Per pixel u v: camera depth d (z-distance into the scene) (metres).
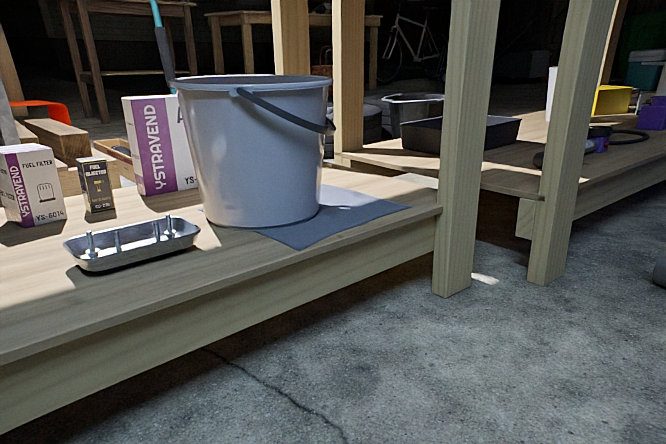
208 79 0.937
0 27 3.558
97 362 0.605
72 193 1.687
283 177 0.807
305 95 0.777
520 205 1.056
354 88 1.435
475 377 0.778
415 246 0.965
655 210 1.524
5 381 0.549
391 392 0.745
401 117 2.220
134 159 1.040
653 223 1.419
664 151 1.365
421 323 0.926
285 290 0.771
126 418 0.709
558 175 0.981
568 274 1.118
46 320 0.578
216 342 0.878
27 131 1.756
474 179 0.971
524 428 0.679
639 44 6.090
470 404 0.721
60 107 2.654
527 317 0.946
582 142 1.003
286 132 0.778
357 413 0.704
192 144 0.821
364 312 0.966
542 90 5.206
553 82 1.847
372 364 0.809
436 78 7.272
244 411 0.713
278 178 0.803
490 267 1.156
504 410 0.710
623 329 0.909
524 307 0.981
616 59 8.874
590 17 0.889
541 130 1.744
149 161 1.028
